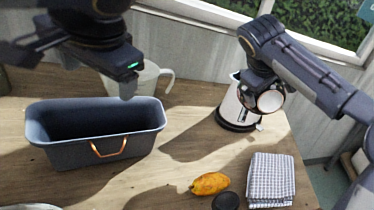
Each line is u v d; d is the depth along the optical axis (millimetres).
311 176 1945
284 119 1021
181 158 651
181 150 668
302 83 349
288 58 352
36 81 598
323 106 351
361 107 331
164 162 618
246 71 464
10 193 432
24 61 241
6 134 490
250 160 768
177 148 666
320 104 354
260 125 861
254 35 356
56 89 610
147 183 562
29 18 578
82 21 269
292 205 727
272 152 844
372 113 330
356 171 1961
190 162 656
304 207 745
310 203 769
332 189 1963
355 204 307
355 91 354
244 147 794
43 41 260
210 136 754
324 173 2053
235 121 802
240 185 685
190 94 841
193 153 680
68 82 640
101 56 312
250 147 808
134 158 587
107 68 323
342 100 335
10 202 424
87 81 671
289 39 368
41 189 457
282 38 360
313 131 1642
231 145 772
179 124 726
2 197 423
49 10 262
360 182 320
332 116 351
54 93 600
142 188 549
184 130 720
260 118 919
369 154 319
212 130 776
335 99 337
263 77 469
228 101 775
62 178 486
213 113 832
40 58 256
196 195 600
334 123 1704
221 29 841
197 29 785
